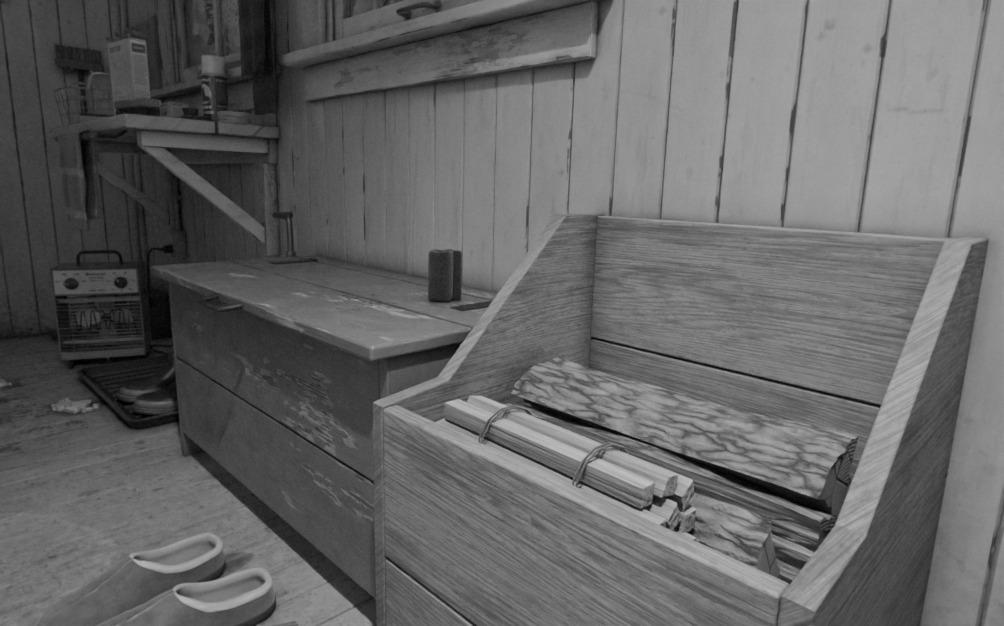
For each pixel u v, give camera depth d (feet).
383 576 2.544
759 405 2.672
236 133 5.412
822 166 2.466
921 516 2.027
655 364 3.018
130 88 5.468
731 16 2.653
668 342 2.953
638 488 1.732
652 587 1.585
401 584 2.455
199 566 3.269
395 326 2.882
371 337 2.667
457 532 2.150
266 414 3.634
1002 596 2.210
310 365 3.141
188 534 3.802
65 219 8.347
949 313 1.818
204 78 5.693
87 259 8.596
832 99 2.414
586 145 3.270
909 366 1.733
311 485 3.297
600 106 3.180
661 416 2.347
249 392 3.755
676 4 2.838
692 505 1.918
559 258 3.011
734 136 2.703
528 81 3.497
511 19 3.463
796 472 1.956
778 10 2.518
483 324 2.747
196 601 2.864
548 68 3.388
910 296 2.230
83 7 8.146
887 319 2.290
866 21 2.304
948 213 2.197
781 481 1.954
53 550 3.596
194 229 7.557
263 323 3.489
